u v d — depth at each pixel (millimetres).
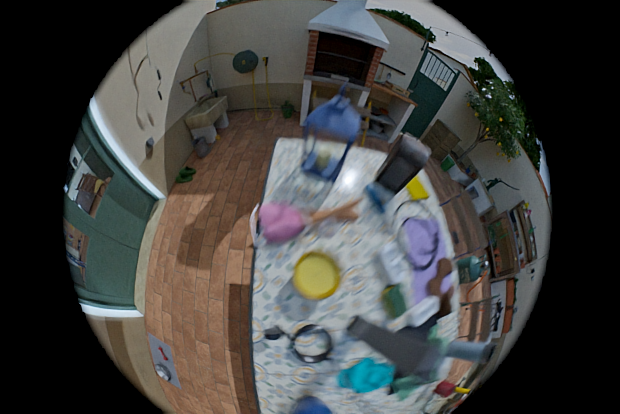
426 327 264
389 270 323
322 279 281
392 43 786
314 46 833
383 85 1392
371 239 398
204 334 650
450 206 1611
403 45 744
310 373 208
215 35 598
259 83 1597
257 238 361
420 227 437
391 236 410
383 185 488
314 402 131
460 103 1162
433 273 356
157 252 850
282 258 346
